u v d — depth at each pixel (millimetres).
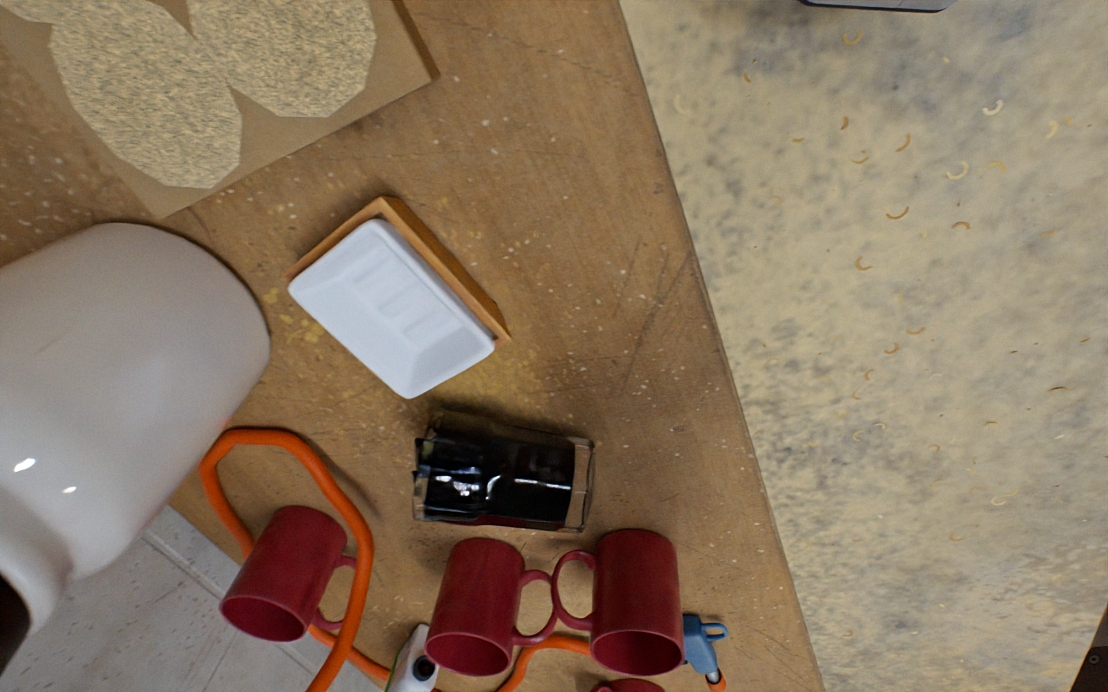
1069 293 1289
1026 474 1614
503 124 334
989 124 1106
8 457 263
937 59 1052
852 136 1144
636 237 367
